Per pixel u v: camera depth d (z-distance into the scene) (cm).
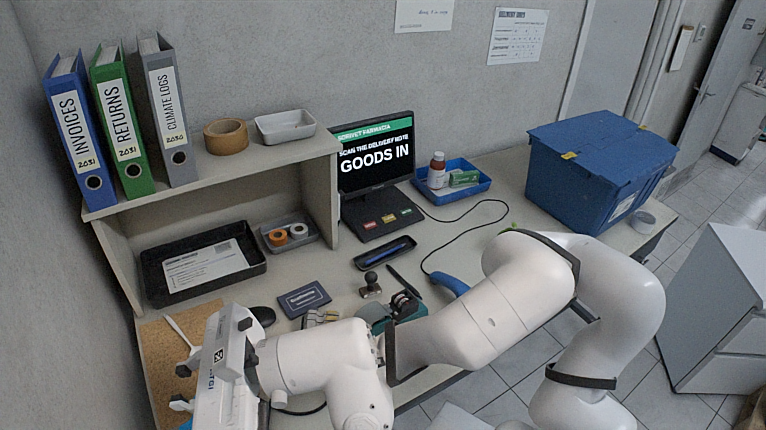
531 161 127.8
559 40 146.9
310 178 108.6
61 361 44.3
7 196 42.1
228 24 82.9
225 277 94.1
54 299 49.2
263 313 88.3
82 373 50.0
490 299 42.7
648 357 183.8
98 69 53.8
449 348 42.9
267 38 90.0
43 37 61.6
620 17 217.5
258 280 99.3
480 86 138.0
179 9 74.8
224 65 88.0
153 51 63.1
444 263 108.7
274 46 92.1
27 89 57.0
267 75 95.5
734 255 143.1
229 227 109.7
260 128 87.6
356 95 113.2
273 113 102.4
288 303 92.7
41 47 62.3
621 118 141.2
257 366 42.4
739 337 132.6
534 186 130.8
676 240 265.9
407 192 134.6
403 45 111.7
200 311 89.2
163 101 63.3
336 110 112.5
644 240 121.4
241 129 84.0
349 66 106.6
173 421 66.8
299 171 115.3
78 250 69.1
